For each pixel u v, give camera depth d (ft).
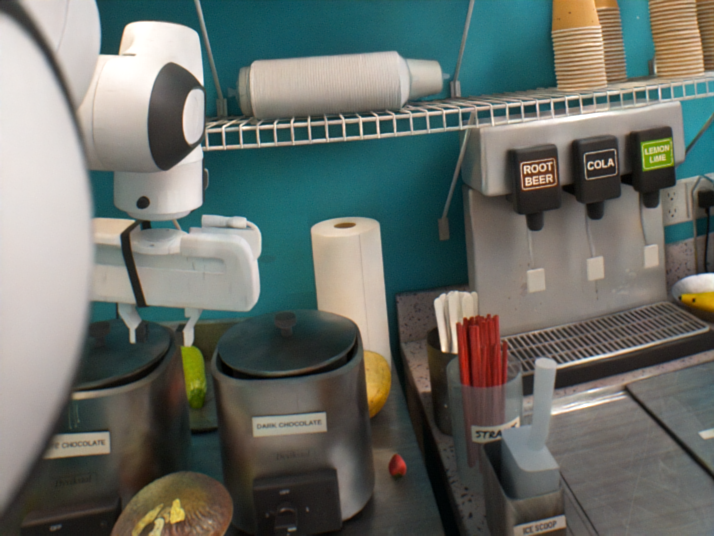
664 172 2.950
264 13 3.651
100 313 3.229
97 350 2.001
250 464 1.800
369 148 3.616
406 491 2.002
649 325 2.971
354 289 2.940
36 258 0.201
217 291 1.615
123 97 1.297
